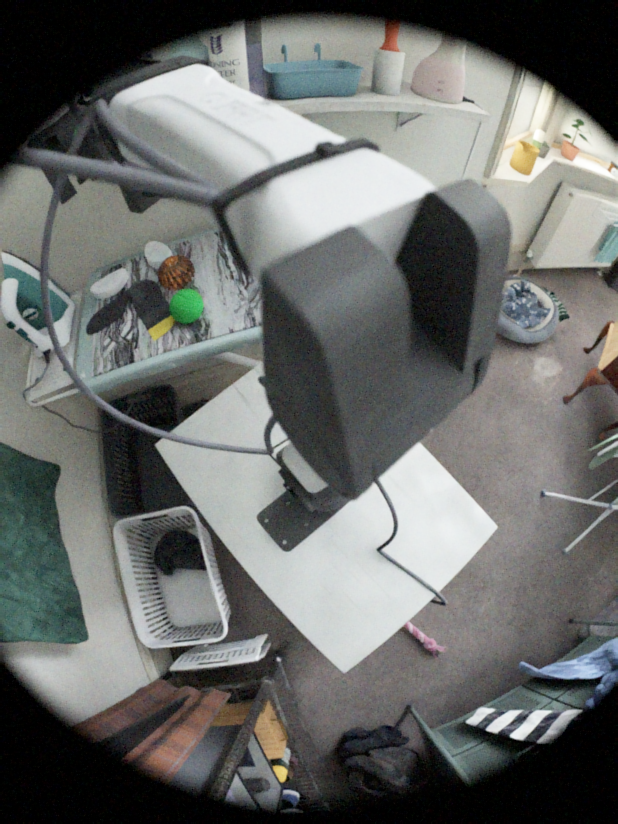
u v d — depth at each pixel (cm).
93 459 114.0
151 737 37.7
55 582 58.7
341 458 12.7
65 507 86.3
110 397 128.6
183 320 61.1
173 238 77.5
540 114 82.5
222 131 10.2
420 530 50.5
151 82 11.5
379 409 11.5
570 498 117.6
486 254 10.2
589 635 98.0
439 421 16.3
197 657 92.7
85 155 22.6
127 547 110.9
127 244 73.2
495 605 120.1
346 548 49.6
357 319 8.3
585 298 185.9
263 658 113.2
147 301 66.7
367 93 43.5
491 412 152.7
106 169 7.3
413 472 53.9
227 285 68.2
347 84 39.2
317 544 49.8
